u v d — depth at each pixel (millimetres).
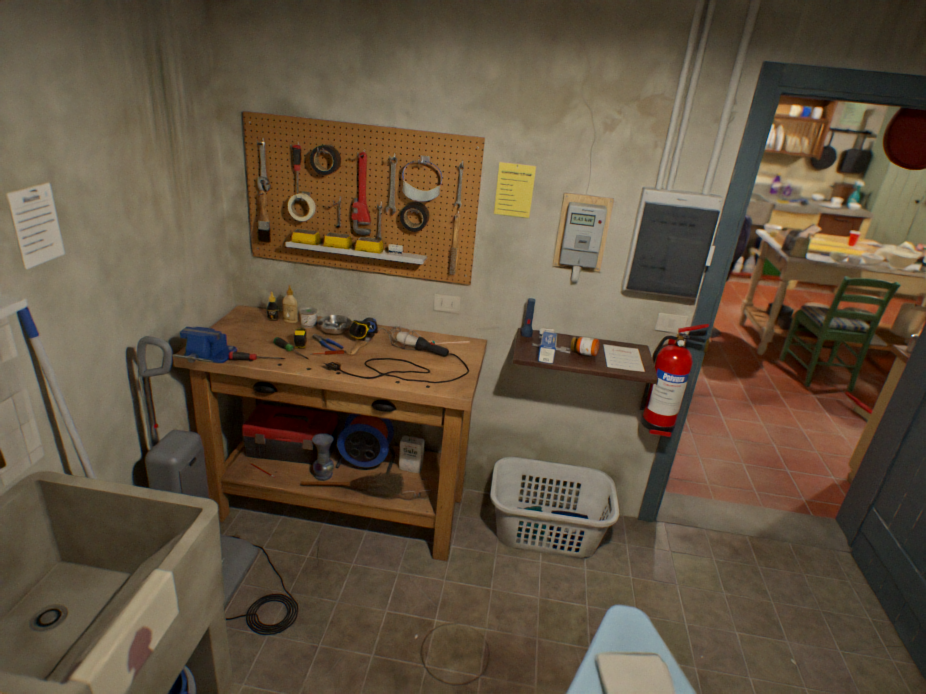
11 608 1734
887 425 2886
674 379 2555
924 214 6237
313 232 2644
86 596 1796
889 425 2870
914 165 2497
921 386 2684
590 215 2401
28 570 1782
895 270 4507
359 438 2755
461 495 3066
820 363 4511
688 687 1312
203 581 1704
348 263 2704
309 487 2723
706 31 2123
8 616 1716
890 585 2659
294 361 2448
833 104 6102
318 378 2351
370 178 2527
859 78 2132
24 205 1645
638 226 2414
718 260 2471
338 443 2787
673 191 2357
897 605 2596
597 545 2794
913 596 2484
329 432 2837
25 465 1770
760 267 5303
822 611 2654
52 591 1802
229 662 2056
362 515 2709
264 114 2477
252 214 2670
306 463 2865
